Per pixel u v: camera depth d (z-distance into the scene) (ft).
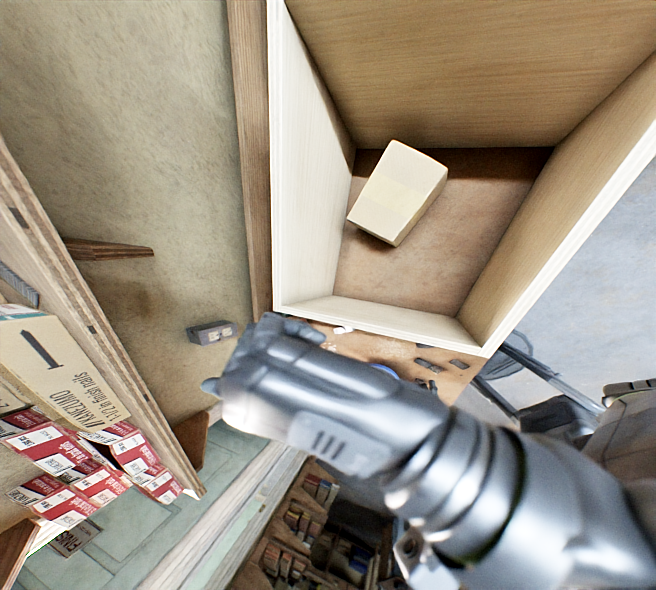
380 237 1.354
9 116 0.683
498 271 1.117
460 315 1.505
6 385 0.724
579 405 2.252
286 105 0.747
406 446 0.223
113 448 0.865
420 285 1.607
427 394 0.269
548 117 0.879
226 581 4.719
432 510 0.193
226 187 1.414
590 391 4.108
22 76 0.678
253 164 1.380
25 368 0.564
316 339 0.410
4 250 0.487
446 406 0.263
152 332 1.333
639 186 2.645
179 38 0.961
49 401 0.629
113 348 0.656
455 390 1.993
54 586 2.436
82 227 0.910
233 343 2.053
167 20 0.908
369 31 0.656
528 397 4.610
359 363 0.268
